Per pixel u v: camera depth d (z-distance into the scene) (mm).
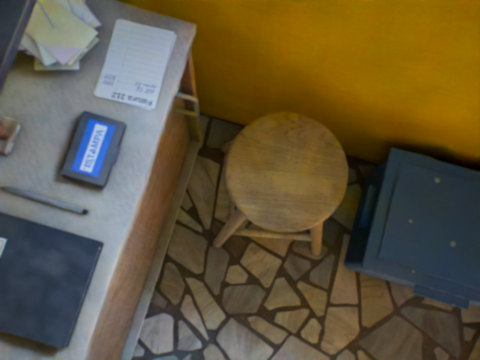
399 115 1344
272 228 1286
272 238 1729
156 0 1128
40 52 894
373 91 1252
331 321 1687
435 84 1133
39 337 821
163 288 1692
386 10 925
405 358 1673
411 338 1684
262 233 1566
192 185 1753
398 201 1448
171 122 1235
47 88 916
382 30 989
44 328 823
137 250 1291
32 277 837
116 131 889
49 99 912
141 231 1267
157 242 1599
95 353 1153
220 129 1790
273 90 1423
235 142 1320
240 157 1314
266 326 1679
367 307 1697
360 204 1710
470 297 1413
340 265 1719
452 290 1415
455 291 1414
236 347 1665
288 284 1704
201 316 1680
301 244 1728
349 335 1680
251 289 1698
